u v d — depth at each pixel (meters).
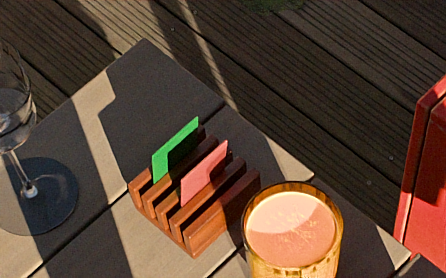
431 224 1.106
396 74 1.989
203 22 2.065
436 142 0.974
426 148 0.996
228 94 1.981
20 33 2.068
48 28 2.072
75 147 0.925
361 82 1.983
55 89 2.001
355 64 2.004
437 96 0.951
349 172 1.890
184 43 2.043
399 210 1.141
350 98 1.966
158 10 2.084
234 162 0.858
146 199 0.845
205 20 2.067
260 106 1.966
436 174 1.019
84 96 0.950
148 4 2.092
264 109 1.962
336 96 1.970
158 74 0.959
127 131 0.931
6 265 0.872
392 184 1.874
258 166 0.909
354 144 1.917
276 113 1.957
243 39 2.042
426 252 1.167
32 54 2.043
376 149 1.910
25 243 0.881
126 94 0.950
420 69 1.992
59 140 0.929
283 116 1.953
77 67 2.024
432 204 1.071
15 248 0.879
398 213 1.148
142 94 0.949
